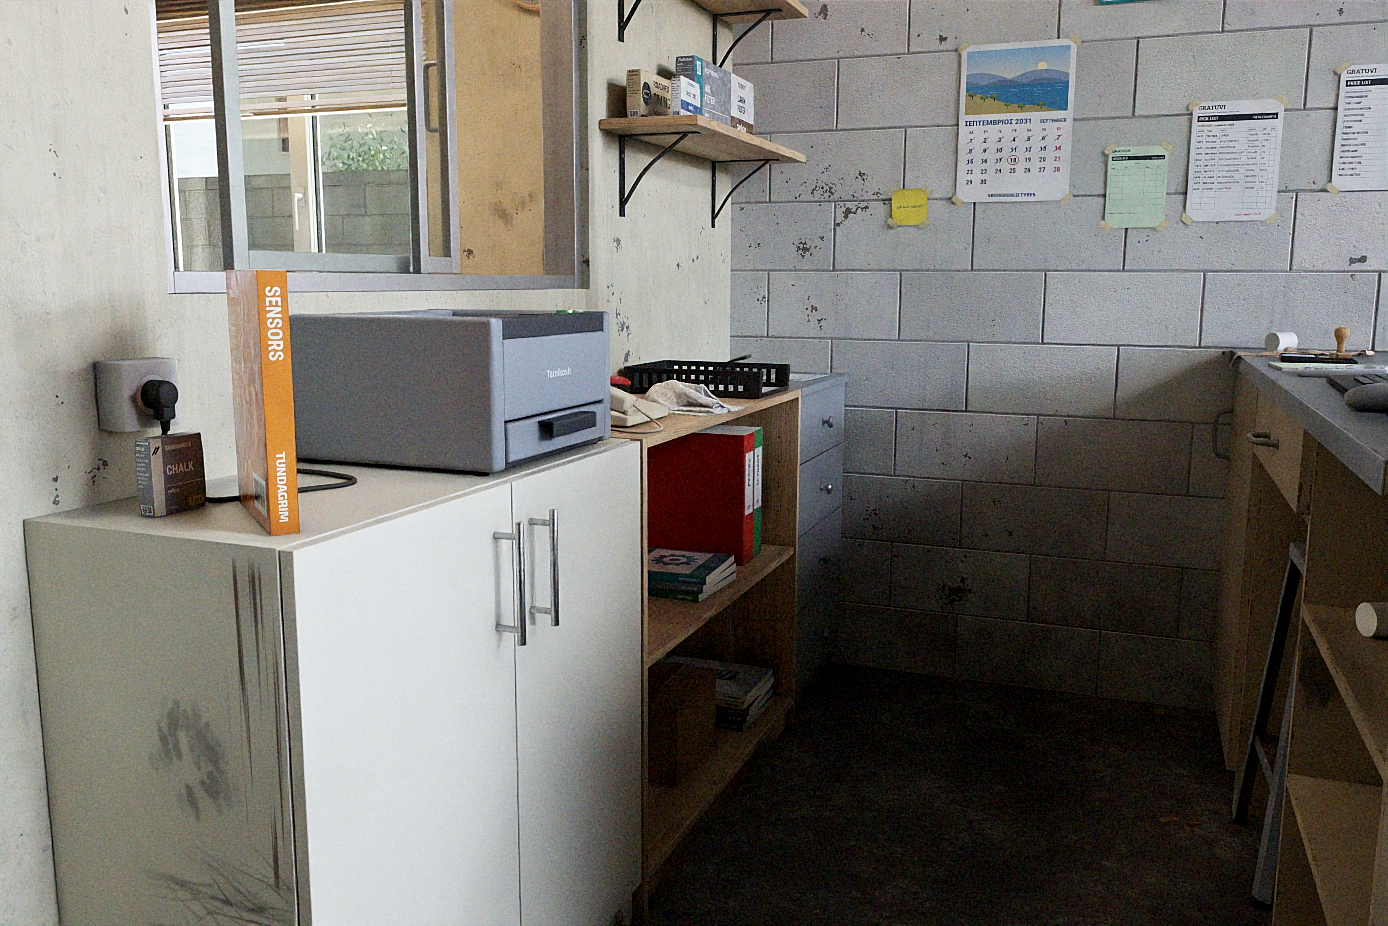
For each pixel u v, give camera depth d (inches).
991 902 84.18
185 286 58.70
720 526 105.82
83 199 51.85
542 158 100.08
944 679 131.26
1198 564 119.97
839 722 118.33
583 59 97.30
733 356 135.77
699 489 106.09
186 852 49.17
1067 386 122.23
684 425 83.25
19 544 49.91
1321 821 63.95
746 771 105.07
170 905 50.02
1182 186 115.31
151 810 49.60
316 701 46.46
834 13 125.60
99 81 52.26
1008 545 127.02
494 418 60.32
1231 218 113.95
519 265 144.57
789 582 114.22
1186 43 113.30
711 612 91.68
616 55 102.33
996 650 129.23
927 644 132.09
